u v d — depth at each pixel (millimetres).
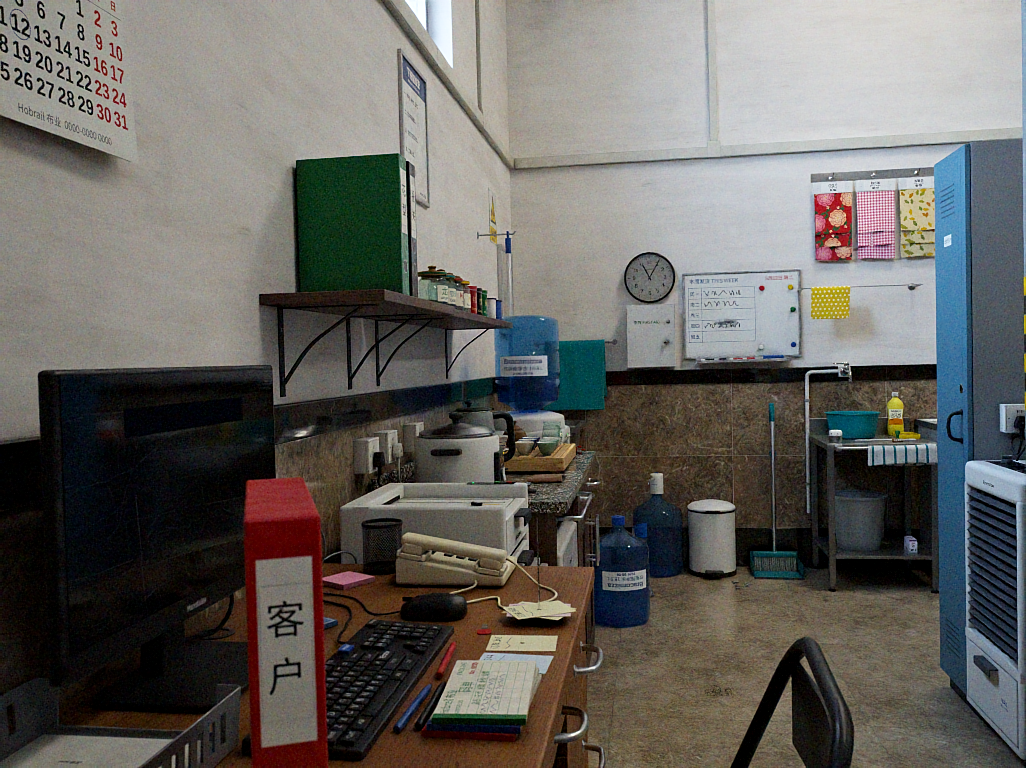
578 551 2821
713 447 4857
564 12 4936
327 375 2125
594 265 4951
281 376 1854
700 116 4836
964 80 4617
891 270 4702
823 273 4757
